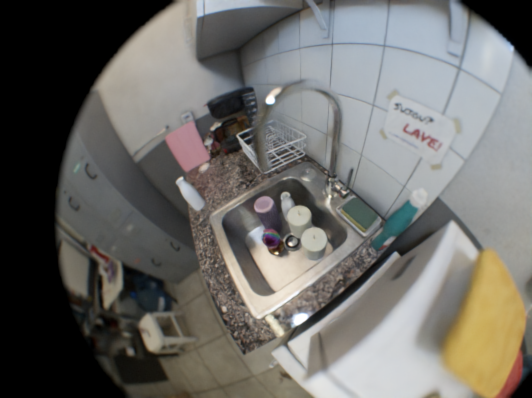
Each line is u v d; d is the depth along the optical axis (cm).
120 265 38.2
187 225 107.4
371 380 8.7
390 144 29.0
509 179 9.6
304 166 57.9
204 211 46.0
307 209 53.8
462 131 13.9
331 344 16.7
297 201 64.4
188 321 84.4
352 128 34.9
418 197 22.8
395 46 11.3
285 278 51.3
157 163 60.6
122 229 36.1
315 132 48.3
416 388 6.8
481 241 19.3
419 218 33.9
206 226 42.7
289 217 51.9
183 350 65.1
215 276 34.3
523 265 8.4
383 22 7.6
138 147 40.6
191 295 99.2
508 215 11.7
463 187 19.6
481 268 7.9
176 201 92.4
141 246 53.3
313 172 54.9
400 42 9.9
